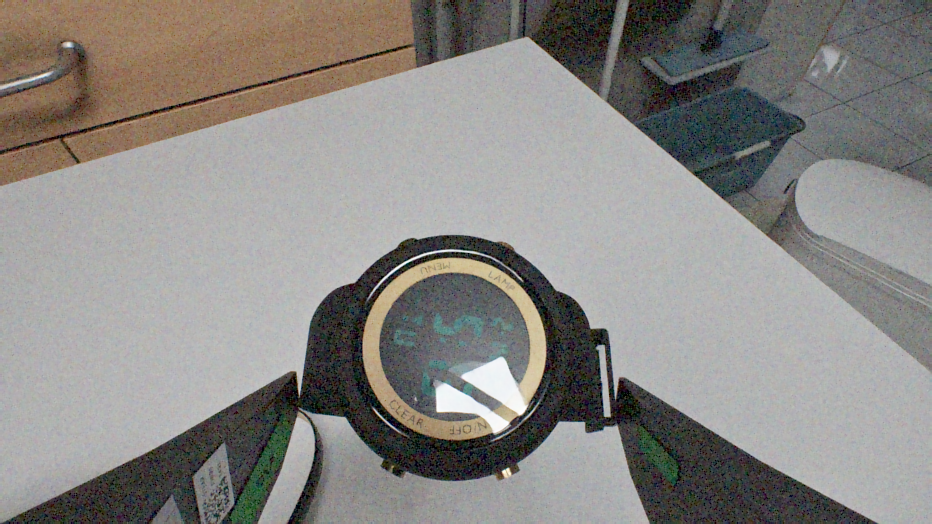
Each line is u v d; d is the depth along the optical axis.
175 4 0.469
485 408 0.095
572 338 0.102
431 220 0.374
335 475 0.261
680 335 0.307
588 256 0.348
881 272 0.667
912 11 2.073
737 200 1.419
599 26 1.032
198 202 0.393
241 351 0.309
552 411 0.096
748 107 1.418
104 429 0.280
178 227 0.377
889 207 0.698
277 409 0.109
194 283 0.343
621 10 0.943
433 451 0.092
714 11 1.250
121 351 0.311
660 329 0.310
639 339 0.306
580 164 0.408
